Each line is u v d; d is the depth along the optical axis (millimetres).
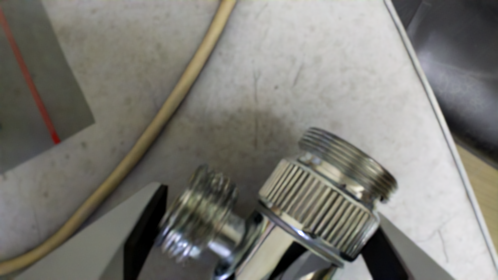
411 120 120
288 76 117
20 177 113
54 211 114
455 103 387
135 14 115
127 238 77
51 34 113
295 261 79
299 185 82
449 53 375
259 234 82
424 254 84
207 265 117
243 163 117
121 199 115
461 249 121
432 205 120
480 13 376
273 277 79
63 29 113
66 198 114
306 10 117
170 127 116
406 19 374
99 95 114
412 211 120
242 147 117
